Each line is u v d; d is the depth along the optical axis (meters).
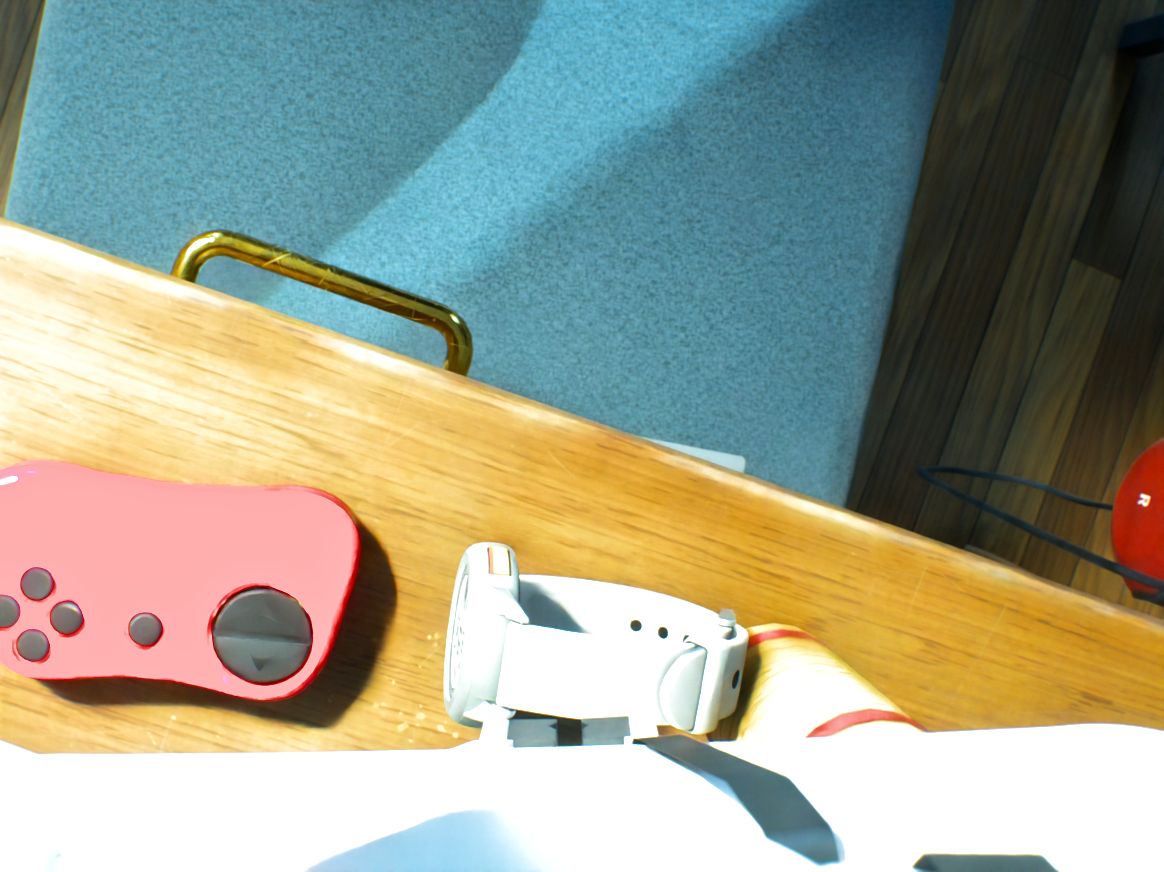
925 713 0.428
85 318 0.375
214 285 0.645
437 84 0.648
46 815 0.192
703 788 0.198
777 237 0.682
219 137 0.636
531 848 0.109
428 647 0.401
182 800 0.198
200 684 0.374
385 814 0.191
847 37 0.674
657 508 0.406
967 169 1.180
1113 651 0.435
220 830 0.186
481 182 0.657
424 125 0.650
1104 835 0.152
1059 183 1.195
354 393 0.389
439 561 0.399
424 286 0.660
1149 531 0.617
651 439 0.686
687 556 0.410
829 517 0.415
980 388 1.208
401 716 0.403
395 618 0.399
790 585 0.416
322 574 0.375
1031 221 1.195
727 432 0.692
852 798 0.192
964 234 1.188
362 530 0.394
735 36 0.666
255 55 0.634
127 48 0.624
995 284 1.198
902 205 0.695
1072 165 1.195
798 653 0.379
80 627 0.368
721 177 0.674
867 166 0.685
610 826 0.115
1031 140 1.186
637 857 0.108
